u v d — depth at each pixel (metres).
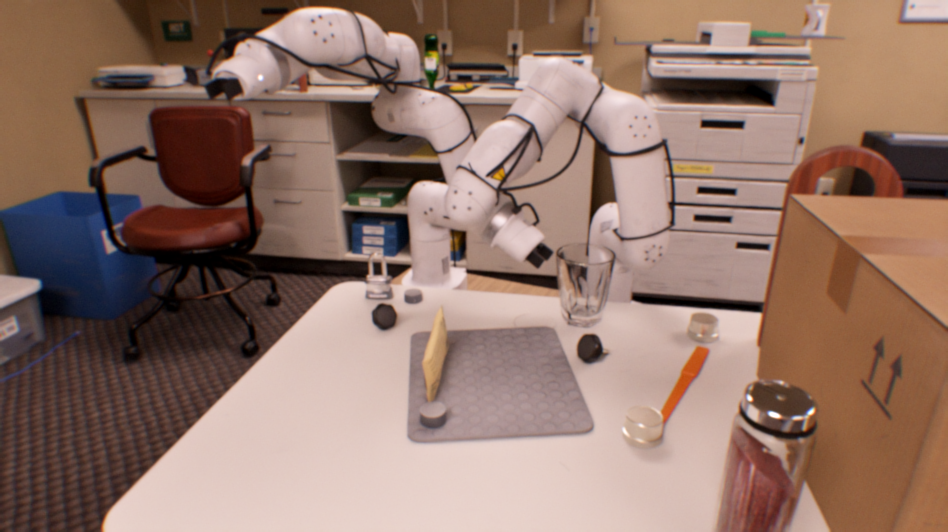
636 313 0.978
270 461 0.657
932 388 0.418
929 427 0.420
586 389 0.781
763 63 2.245
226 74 0.796
